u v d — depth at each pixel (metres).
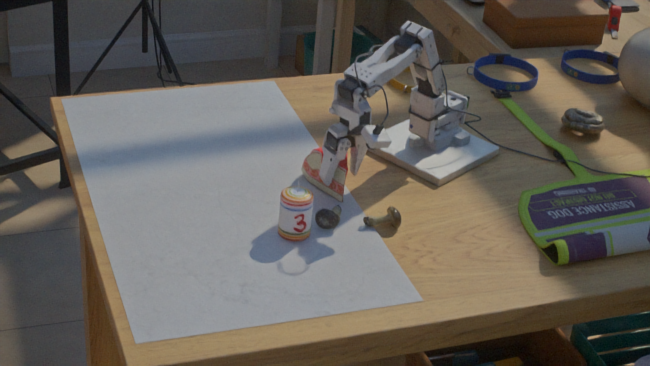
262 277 1.601
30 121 3.838
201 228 1.700
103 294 1.560
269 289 1.577
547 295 1.613
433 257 1.678
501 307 1.580
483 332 1.677
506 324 1.591
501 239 1.735
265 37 4.402
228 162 1.881
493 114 2.116
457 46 2.742
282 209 1.668
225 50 4.371
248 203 1.772
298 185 1.663
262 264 1.629
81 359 2.771
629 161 1.993
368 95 1.725
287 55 4.473
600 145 2.038
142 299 1.534
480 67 2.303
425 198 1.827
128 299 1.531
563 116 2.077
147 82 4.169
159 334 1.470
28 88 4.058
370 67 1.746
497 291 1.613
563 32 2.469
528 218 1.790
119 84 4.138
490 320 1.575
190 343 1.460
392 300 1.575
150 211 1.731
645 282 1.659
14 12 4.019
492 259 1.685
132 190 1.780
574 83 2.270
